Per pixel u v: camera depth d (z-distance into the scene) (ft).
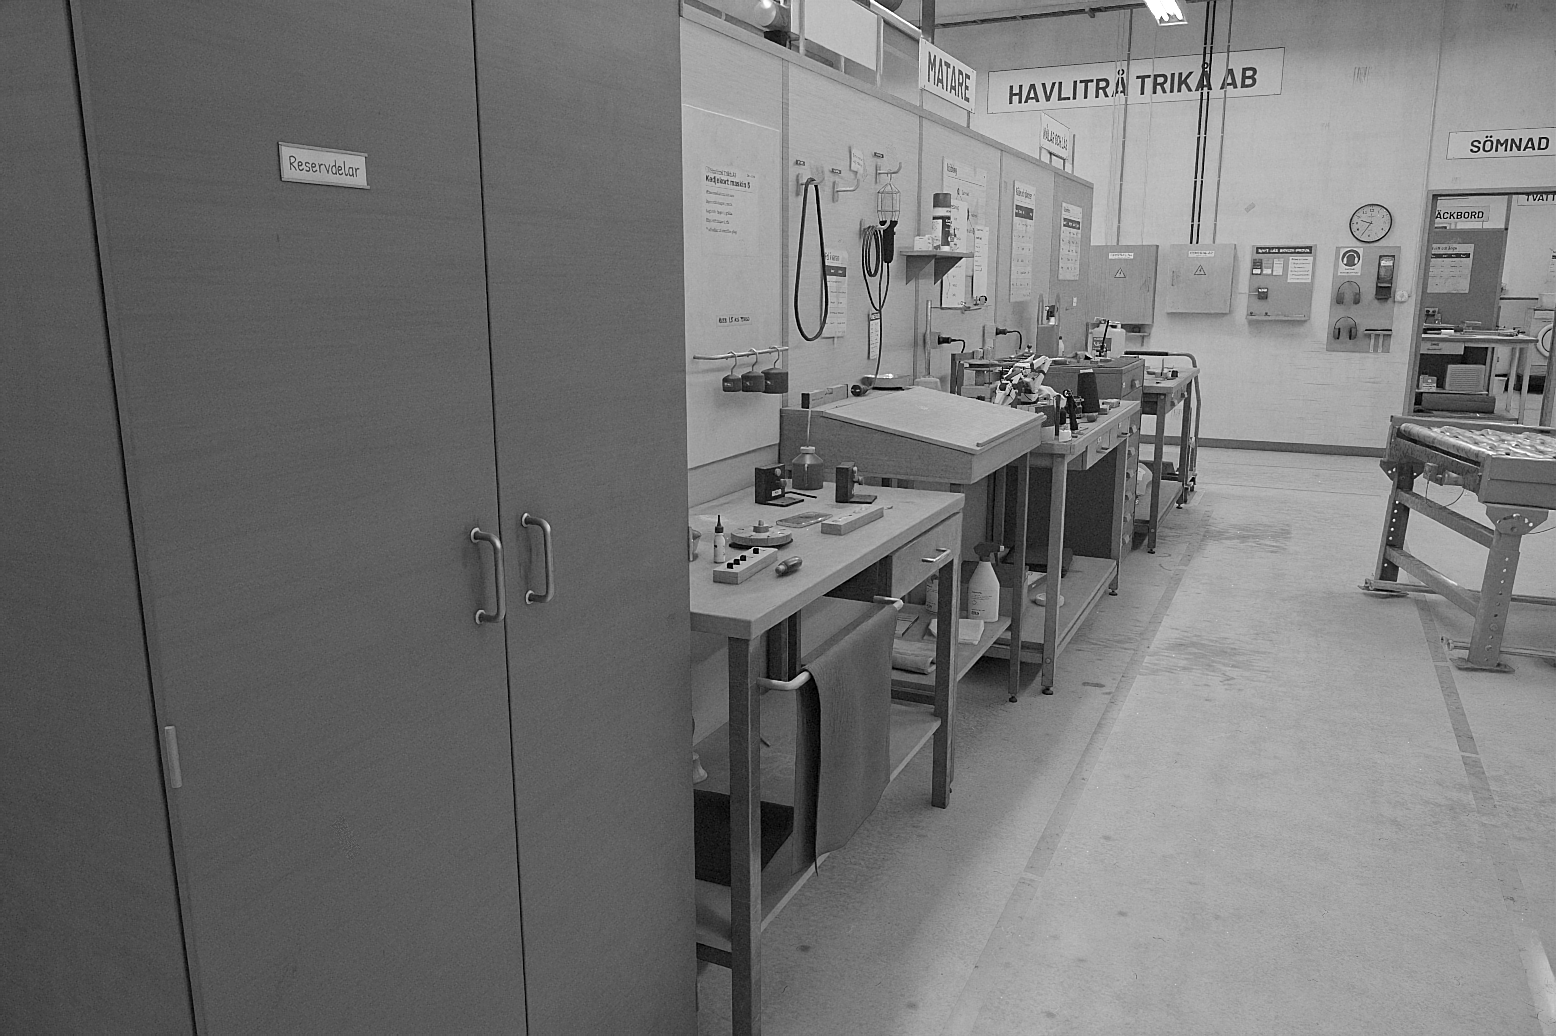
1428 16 26.866
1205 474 26.577
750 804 6.027
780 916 8.032
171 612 3.093
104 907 3.428
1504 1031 6.757
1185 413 22.149
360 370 3.633
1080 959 7.510
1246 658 13.538
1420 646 13.967
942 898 8.264
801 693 6.181
